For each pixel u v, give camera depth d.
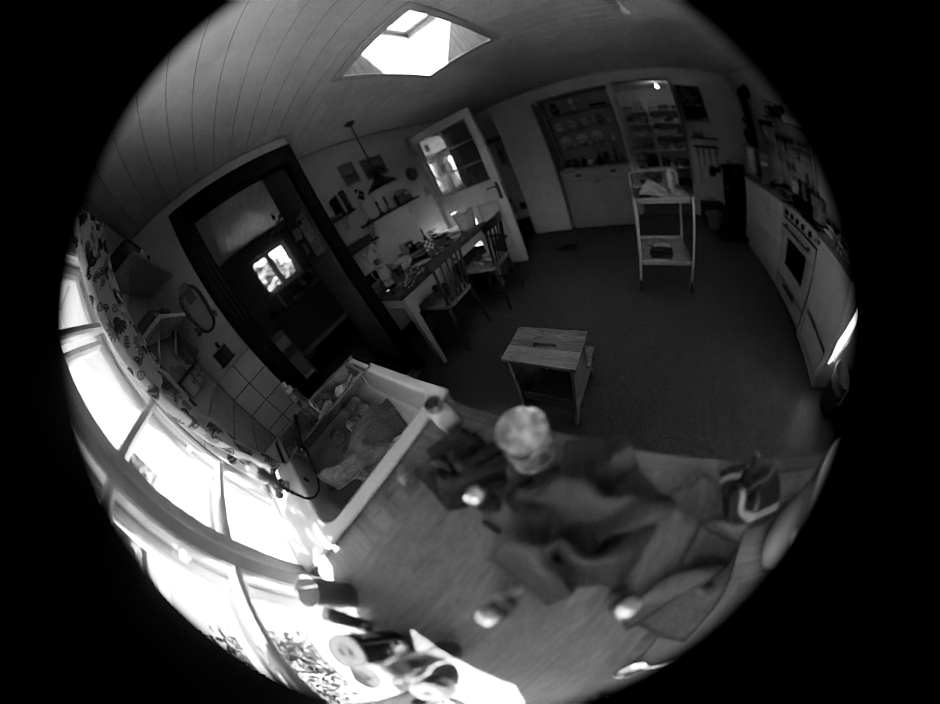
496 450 0.436
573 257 2.604
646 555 0.179
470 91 1.894
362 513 0.439
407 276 1.743
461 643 0.155
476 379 1.809
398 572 0.302
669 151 2.953
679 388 1.006
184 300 0.785
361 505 0.445
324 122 1.240
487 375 1.795
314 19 0.245
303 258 3.926
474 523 0.354
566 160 2.896
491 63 1.257
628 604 0.097
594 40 0.795
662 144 2.826
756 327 0.843
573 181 2.753
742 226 1.509
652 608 0.091
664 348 1.244
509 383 1.648
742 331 0.919
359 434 0.719
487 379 1.764
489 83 1.770
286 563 0.286
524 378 1.299
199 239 0.807
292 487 0.541
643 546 0.183
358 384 0.879
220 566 0.124
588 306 1.886
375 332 2.137
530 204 3.296
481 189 2.593
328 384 0.926
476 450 0.456
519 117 2.417
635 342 1.403
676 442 0.817
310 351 3.617
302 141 1.322
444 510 0.394
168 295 0.693
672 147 2.759
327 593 0.215
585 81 1.855
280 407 1.273
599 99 1.855
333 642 0.104
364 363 0.937
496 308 2.443
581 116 2.285
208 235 1.473
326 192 1.875
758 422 0.527
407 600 0.247
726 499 0.152
